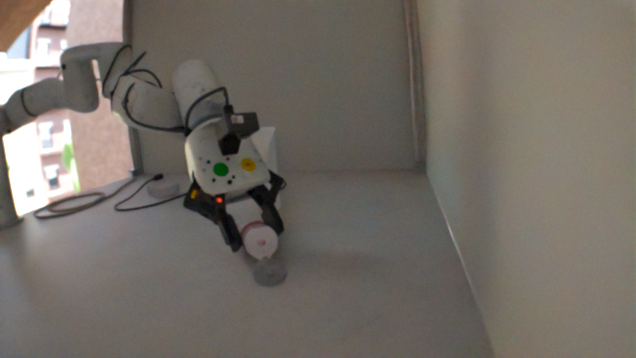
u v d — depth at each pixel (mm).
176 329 220
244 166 381
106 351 176
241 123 335
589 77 80
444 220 432
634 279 53
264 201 398
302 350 201
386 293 268
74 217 525
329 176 793
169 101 429
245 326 230
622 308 55
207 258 358
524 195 149
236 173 369
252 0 815
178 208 579
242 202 603
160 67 933
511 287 159
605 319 63
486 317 202
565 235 101
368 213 493
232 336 216
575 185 95
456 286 264
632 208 59
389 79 778
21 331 156
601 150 77
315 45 803
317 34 796
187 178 894
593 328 69
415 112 752
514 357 135
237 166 375
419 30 700
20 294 215
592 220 82
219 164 362
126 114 390
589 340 69
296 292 281
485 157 227
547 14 102
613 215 69
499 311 175
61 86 528
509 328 152
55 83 513
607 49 66
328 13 776
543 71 117
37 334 164
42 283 254
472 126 266
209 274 318
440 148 487
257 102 876
